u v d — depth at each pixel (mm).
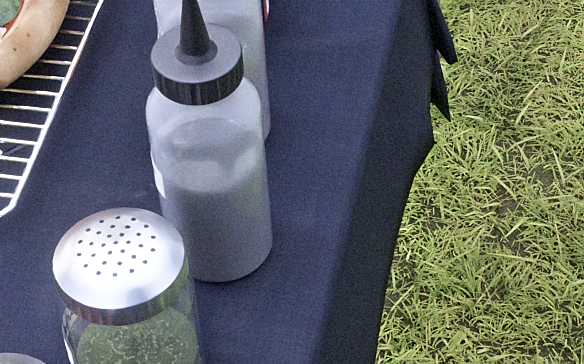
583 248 1807
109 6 1019
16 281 862
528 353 1720
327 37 988
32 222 891
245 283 854
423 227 1836
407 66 1034
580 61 2033
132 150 928
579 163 1913
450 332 1732
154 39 995
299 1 1013
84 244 737
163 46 768
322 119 938
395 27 1001
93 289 722
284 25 998
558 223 1837
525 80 2019
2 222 893
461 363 1699
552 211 1859
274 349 821
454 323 1753
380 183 975
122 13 1014
